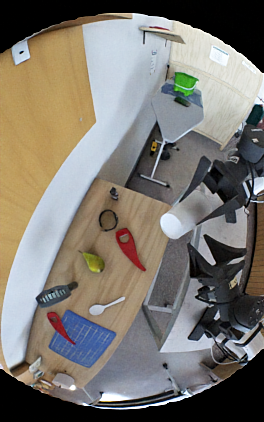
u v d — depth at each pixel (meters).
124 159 0.953
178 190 1.454
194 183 0.247
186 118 0.638
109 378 0.712
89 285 0.458
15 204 0.177
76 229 0.525
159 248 0.499
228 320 0.150
